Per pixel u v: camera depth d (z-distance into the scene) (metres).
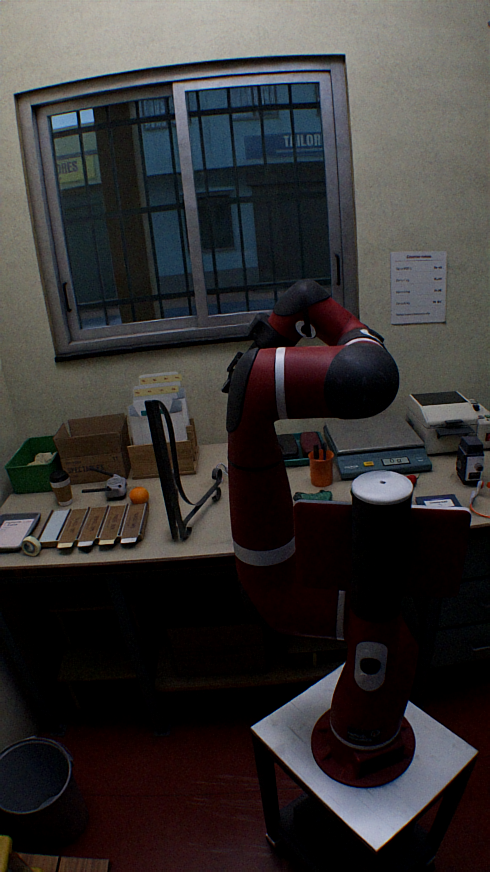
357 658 0.774
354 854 0.987
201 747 1.631
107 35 1.333
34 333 1.753
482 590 1.458
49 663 1.916
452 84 1.430
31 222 1.592
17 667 1.527
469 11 1.310
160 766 1.565
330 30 1.354
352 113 1.478
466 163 1.549
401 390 1.902
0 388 1.777
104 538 1.379
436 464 1.649
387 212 1.623
